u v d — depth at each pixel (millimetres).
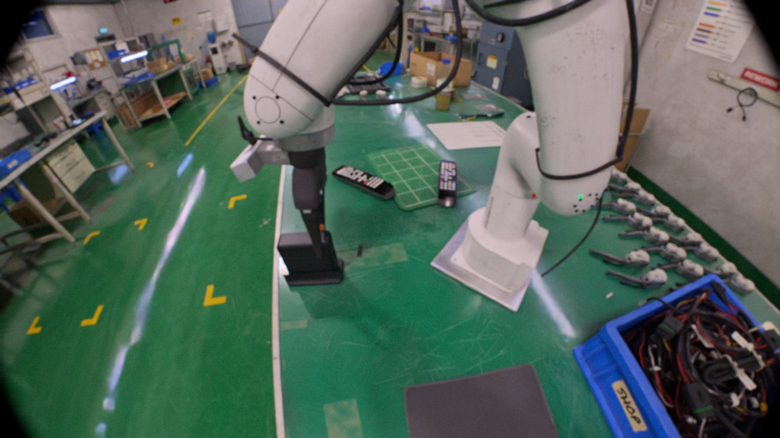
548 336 379
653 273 413
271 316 1252
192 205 1935
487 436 282
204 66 6874
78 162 1680
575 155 188
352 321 413
